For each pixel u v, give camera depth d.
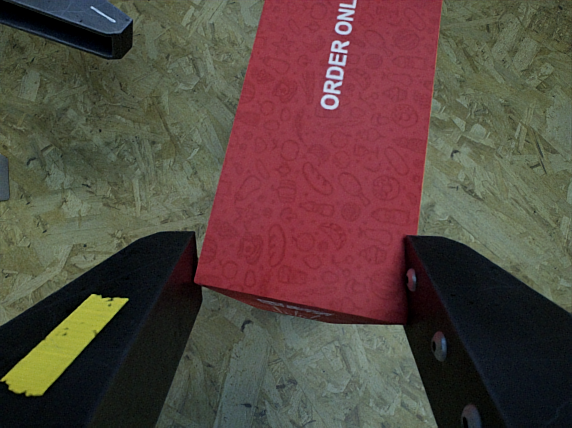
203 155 0.389
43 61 0.413
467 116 0.407
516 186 0.387
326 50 0.130
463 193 0.384
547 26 0.439
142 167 0.384
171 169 0.384
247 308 0.351
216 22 0.430
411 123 0.122
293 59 0.129
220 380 0.335
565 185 0.389
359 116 0.123
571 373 0.064
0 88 0.404
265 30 0.133
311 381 0.337
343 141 0.121
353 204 0.115
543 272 0.365
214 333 0.345
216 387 0.334
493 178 0.389
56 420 0.057
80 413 0.058
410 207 0.115
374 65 0.127
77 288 0.088
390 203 0.115
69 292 0.087
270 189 0.118
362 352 0.344
